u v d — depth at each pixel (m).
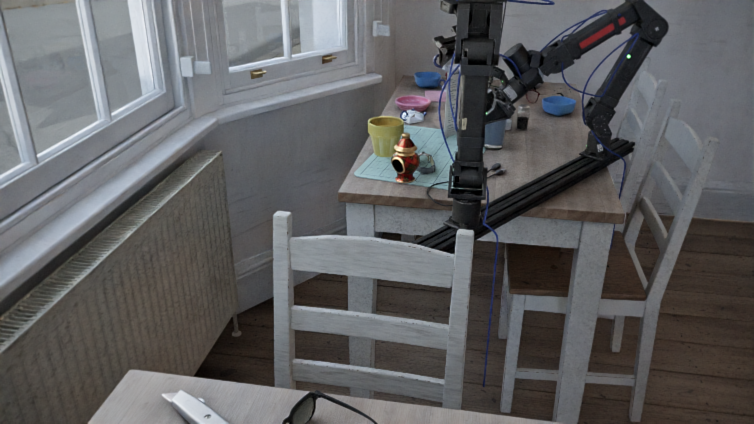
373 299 1.807
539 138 2.018
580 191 1.660
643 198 1.994
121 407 0.954
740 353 2.264
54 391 1.270
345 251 1.189
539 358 2.232
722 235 3.049
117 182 1.593
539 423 0.931
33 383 1.213
